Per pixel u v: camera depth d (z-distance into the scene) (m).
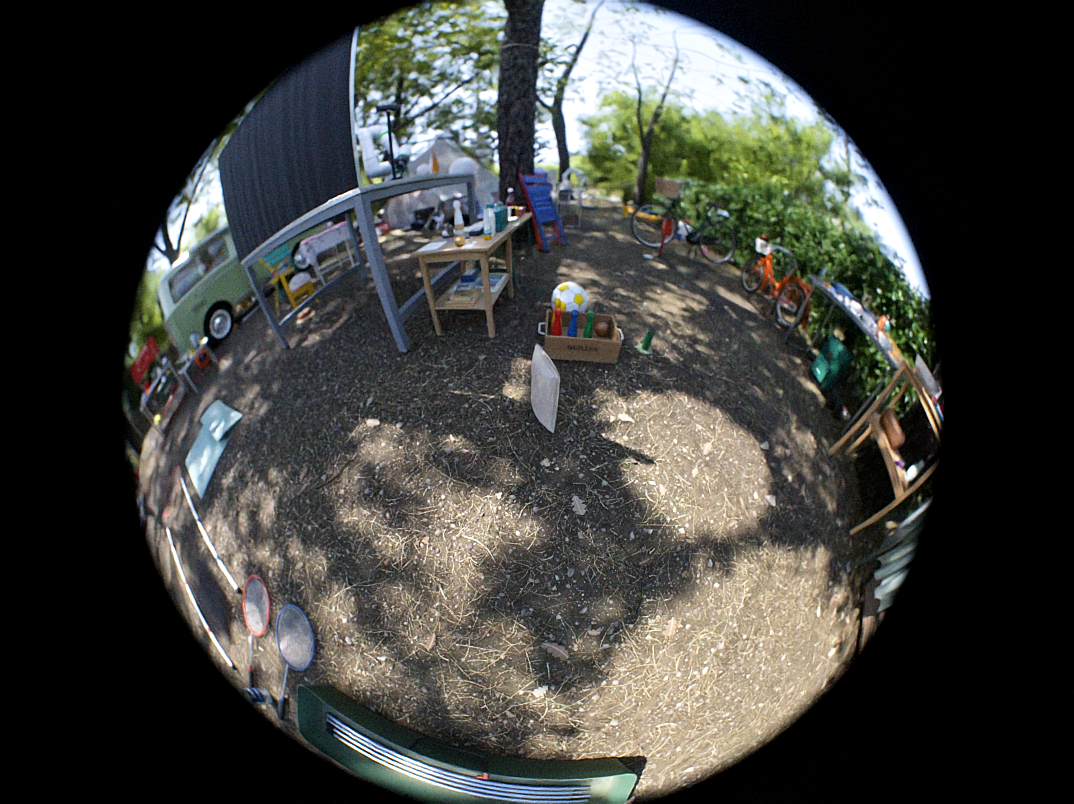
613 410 1.005
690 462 0.834
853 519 0.458
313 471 0.775
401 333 1.151
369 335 1.407
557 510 0.744
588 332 1.124
